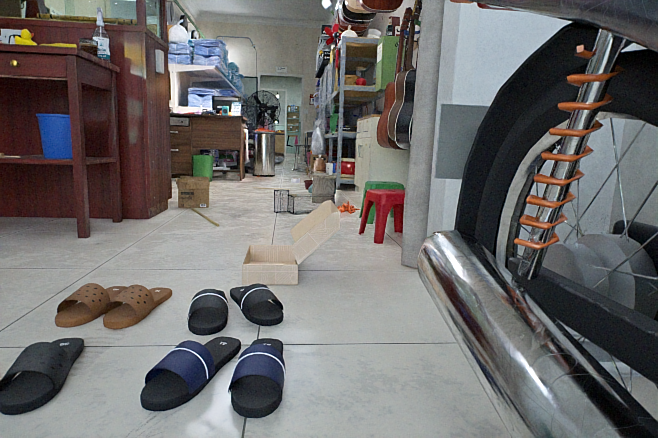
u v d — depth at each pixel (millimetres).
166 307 1199
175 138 4970
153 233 2130
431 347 1016
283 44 11313
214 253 1793
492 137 755
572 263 514
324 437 690
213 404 766
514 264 537
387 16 4817
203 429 699
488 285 446
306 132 10589
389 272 1611
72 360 874
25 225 2209
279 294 1335
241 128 5047
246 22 11112
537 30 1318
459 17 1289
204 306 1070
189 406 758
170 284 1391
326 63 5768
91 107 2342
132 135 2386
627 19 307
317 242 1418
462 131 825
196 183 2946
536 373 335
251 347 833
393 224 2617
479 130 745
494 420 749
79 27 2265
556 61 597
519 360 354
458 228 840
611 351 376
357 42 4485
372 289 1413
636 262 495
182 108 5634
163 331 1049
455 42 1311
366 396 807
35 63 1834
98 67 2083
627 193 1382
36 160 1904
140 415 728
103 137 2374
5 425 691
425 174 1600
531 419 317
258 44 11255
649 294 485
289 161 11289
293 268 1417
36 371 752
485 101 1341
